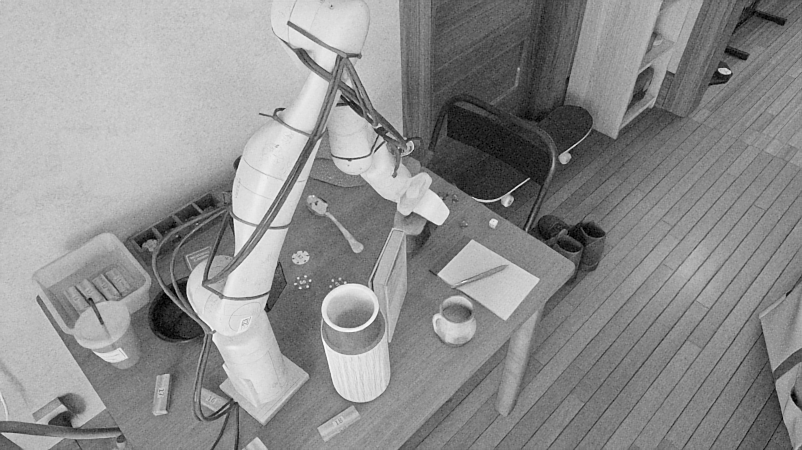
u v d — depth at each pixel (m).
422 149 1.136
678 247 2.214
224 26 1.266
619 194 2.417
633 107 2.706
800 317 1.697
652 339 1.947
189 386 1.081
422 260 1.268
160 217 1.421
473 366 1.090
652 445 1.707
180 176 1.398
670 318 2.001
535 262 1.254
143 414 1.046
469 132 1.675
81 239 1.294
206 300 0.807
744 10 3.252
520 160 1.598
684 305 2.035
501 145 1.625
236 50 1.321
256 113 1.463
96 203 1.273
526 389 1.840
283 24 0.670
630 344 1.937
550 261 1.255
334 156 0.953
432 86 2.085
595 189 2.442
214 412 0.965
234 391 1.054
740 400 1.793
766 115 2.742
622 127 2.703
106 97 1.161
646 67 2.440
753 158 2.541
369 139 0.971
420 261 1.266
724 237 2.243
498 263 1.246
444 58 2.071
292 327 1.162
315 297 1.210
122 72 1.157
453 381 1.071
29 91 1.052
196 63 1.266
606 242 2.243
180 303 0.819
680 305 2.035
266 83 1.434
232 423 1.029
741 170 2.492
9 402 1.392
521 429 1.753
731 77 2.951
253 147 0.725
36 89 1.059
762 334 1.947
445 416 1.788
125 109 1.204
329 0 0.650
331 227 1.343
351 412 1.021
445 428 1.762
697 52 2.530
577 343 1.946
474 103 1.587
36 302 1.298
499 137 1.612
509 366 1.570
